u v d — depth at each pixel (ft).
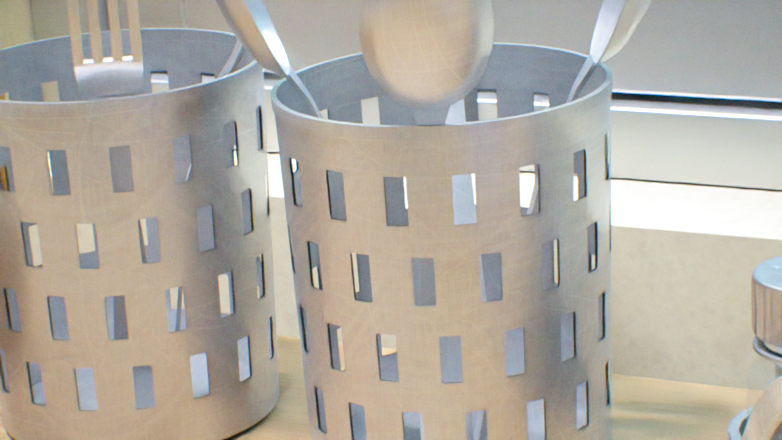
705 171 2.784
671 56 2.794
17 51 2.626
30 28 3.192
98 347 2.424
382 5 2.059
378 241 2.201
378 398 2.264
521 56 2.462
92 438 2.463
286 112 2.240
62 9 3.157
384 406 2.263
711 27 2.758
